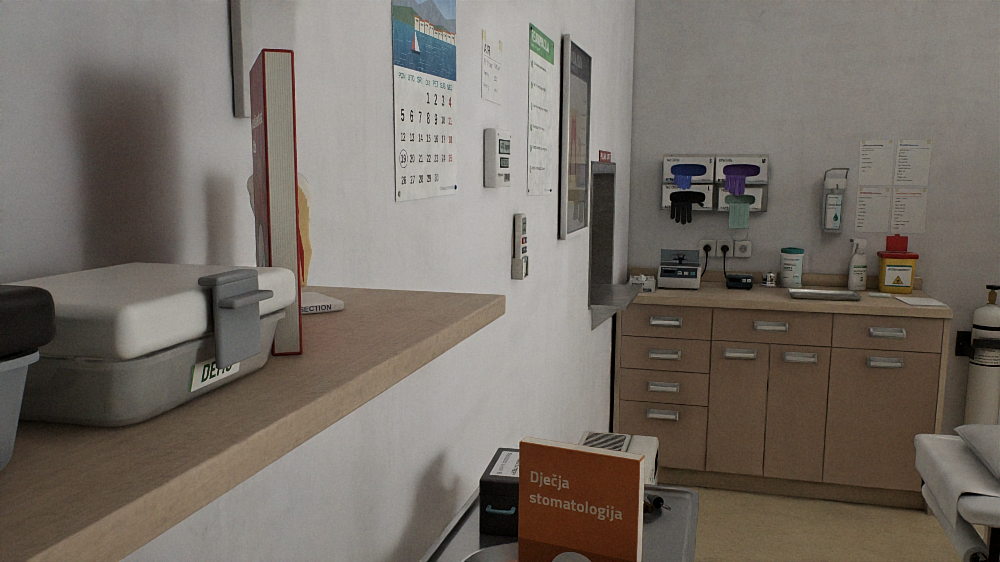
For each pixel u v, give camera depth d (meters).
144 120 0.713
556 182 2.442
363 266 1.160
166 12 0.734
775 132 4.060
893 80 3.892
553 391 2.543
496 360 1.875
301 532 1.019
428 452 1.458
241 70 0.829
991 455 2.295
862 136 3.960
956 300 3.953
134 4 0.694
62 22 0.621
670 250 4.274
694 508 1.459
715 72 4.095
